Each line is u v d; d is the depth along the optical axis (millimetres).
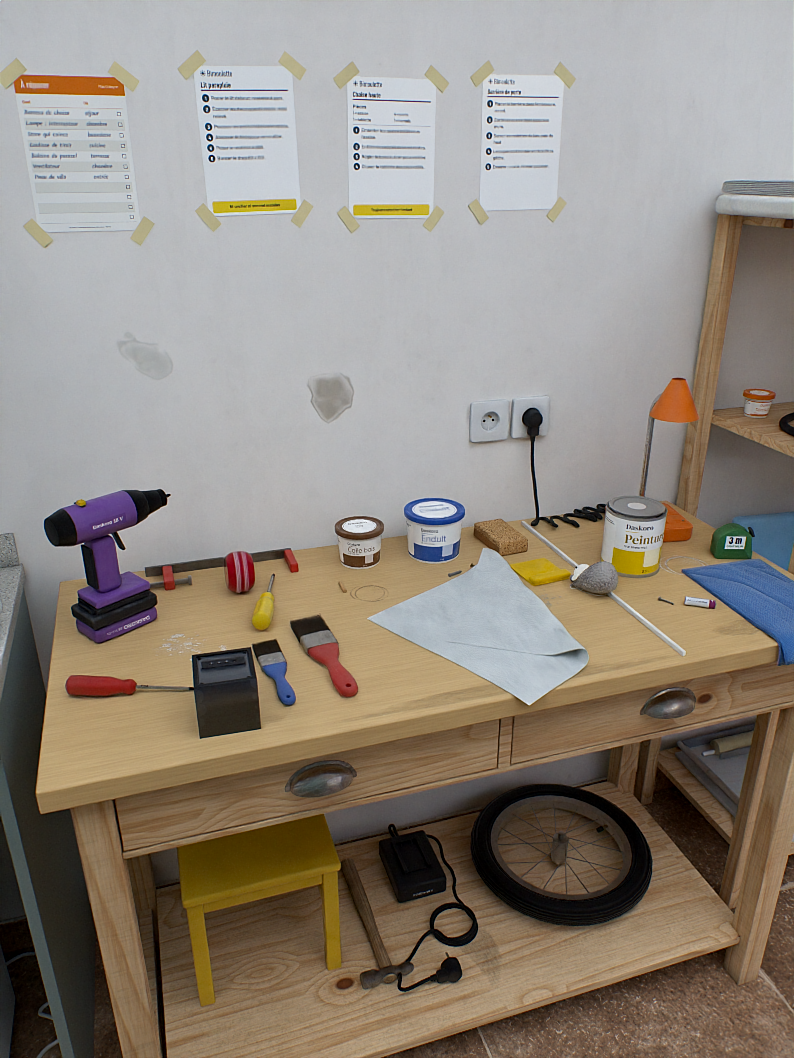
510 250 1523
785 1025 1613
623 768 2040
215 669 1084
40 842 1309
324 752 1092
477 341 1573
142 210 1310
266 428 1511
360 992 1549
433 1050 1569
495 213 1488
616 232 1575
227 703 1063
